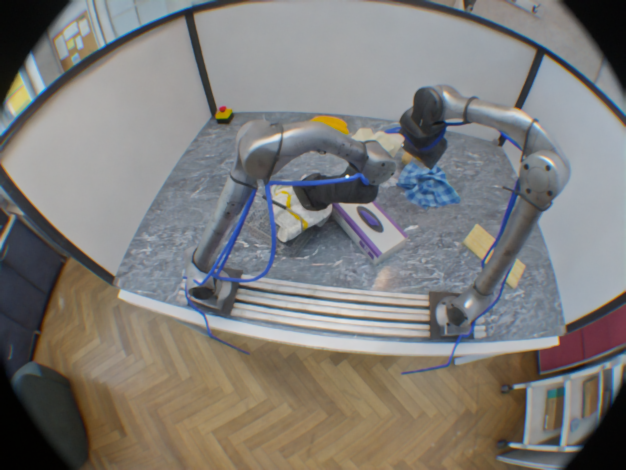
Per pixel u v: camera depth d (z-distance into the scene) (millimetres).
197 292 506
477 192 869
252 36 842
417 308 630
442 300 594
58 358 1145
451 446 971
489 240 736
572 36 709
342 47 859
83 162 498
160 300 646
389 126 1100
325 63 934
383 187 874
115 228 675
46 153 358
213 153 1006
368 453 1007
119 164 652
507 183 906
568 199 602
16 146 252
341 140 376
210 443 1020
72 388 1041
